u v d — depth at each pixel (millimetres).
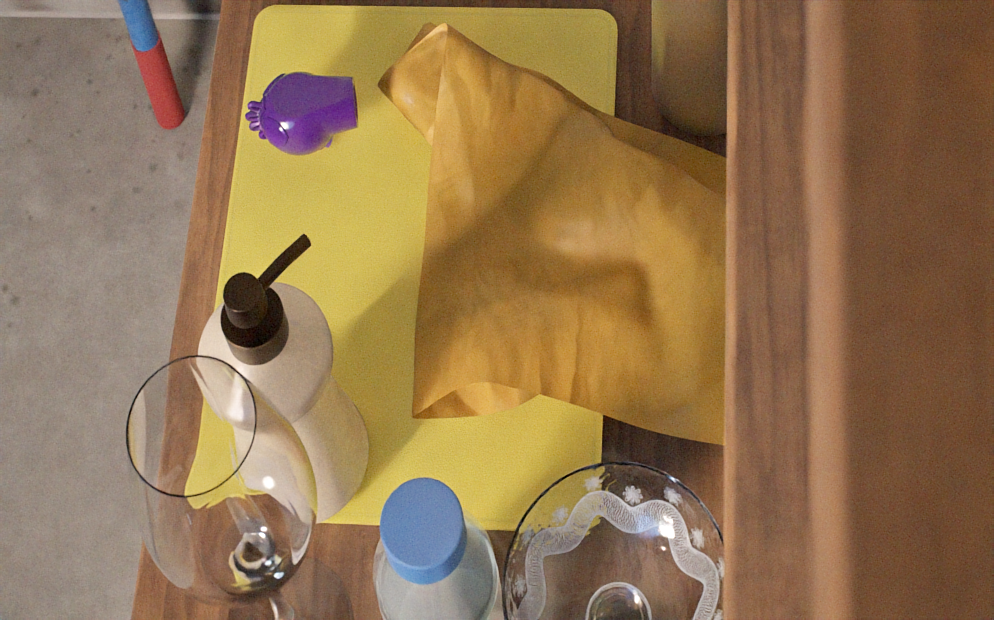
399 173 1049
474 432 977
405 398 989
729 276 547
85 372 1993
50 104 2145
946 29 206
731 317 541
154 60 2014
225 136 1073
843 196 198
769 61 576
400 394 990
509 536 955
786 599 502
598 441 970
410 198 1042
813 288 212
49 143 2123
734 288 544
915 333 191
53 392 1986
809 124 224
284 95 1023
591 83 1065
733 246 550
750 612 502
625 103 1061
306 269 1027
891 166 199
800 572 505
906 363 189
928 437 186
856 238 196
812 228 215
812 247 214
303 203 1046
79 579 1893
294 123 1017
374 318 1011
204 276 1035
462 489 964
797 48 577
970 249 194
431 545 794
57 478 1943
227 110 1081
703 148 1045
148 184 2088
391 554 794
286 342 851
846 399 188
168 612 952
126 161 2104
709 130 1033
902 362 189
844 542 182
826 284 196
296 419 862
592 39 1077
